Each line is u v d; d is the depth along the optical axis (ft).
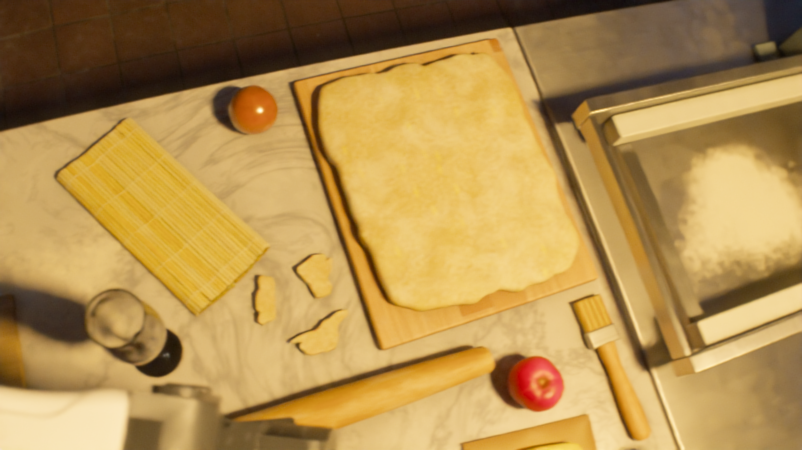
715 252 3.070
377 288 2.722
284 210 2.815
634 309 2.922
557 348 2.815
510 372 2.648
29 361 2.473
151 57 6.142
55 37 6.059
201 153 2.834
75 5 6.182
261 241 2.720
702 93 2.999
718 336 2.657
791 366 2.958
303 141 2.921
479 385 2.718
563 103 3.184
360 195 2.751
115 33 6.157
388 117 2.877
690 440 2.780
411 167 2.824
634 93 2.879
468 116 2.934
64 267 2.600
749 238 3.123
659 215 2.888
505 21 6.868
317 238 2.800
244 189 2.815
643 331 2.898
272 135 2.908
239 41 6.328
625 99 2.862
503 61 3.141
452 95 2.954
